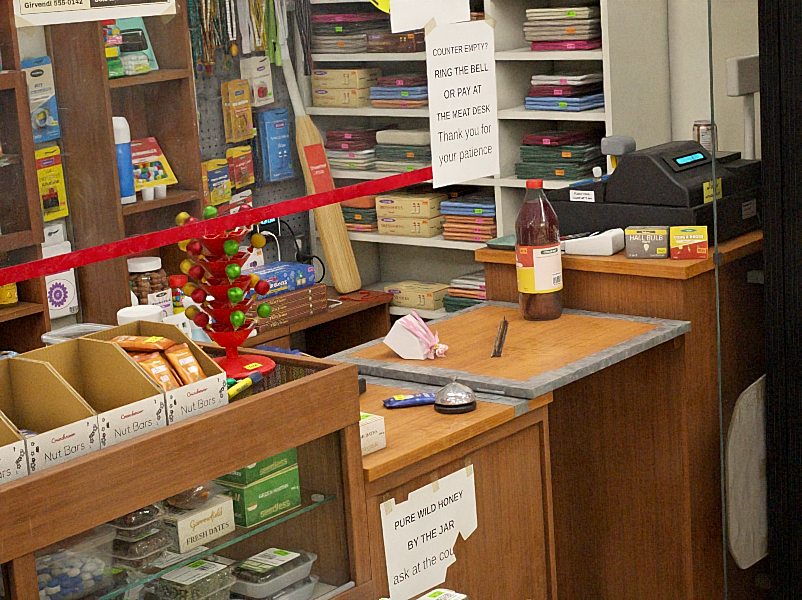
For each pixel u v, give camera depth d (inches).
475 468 129.87
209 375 110.63
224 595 113.69
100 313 188.05
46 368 103.59
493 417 129.51
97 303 188.02
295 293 197.03
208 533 111.85
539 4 198.86
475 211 199.33
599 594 164.21
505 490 133.20
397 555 123.33
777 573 156.52
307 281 199.71
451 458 126.63
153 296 189.30
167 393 105.88
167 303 190.96
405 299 209.71
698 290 153.04
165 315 190.86
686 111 192.42
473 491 129.88
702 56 189.65
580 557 164.77
